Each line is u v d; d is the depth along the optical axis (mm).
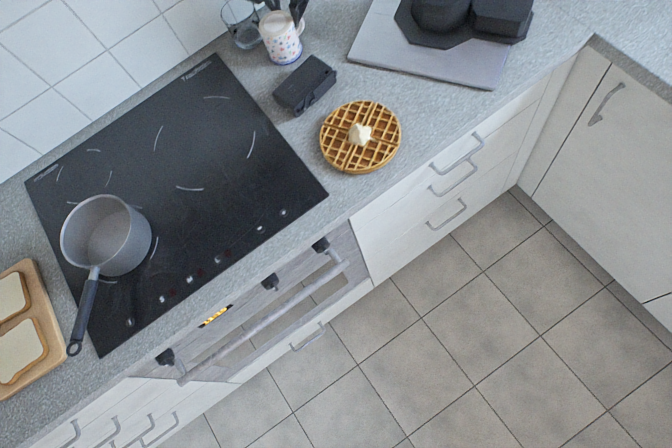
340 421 1633
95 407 1012
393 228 1260
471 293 1702
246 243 939
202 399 1490
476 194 1498
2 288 986
